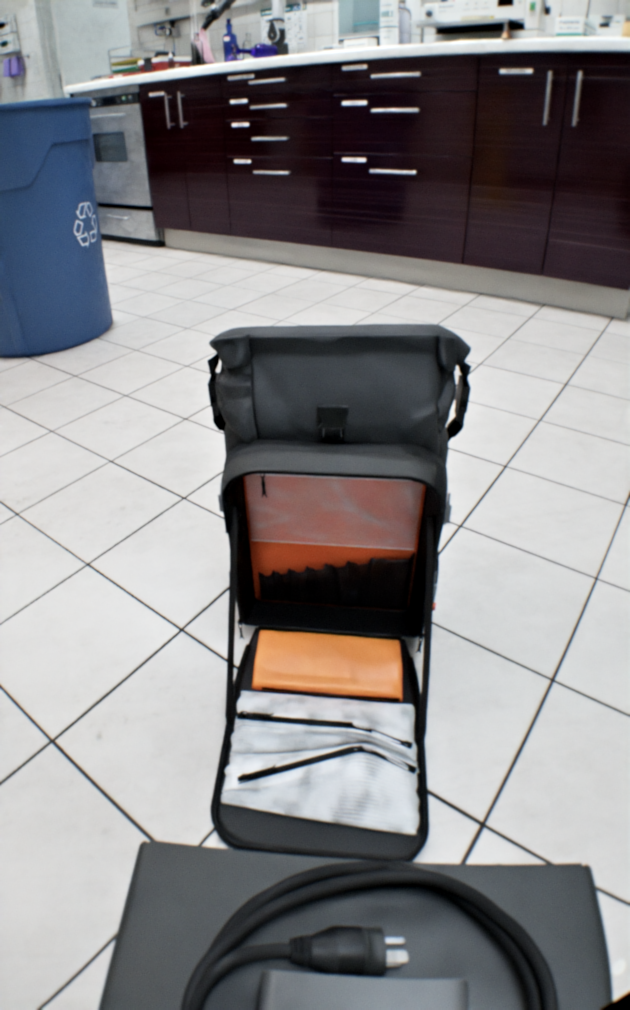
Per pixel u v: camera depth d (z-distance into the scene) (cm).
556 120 179.6
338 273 264.1
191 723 76.5
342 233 250.2
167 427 147.8
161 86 279.9
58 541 111.1
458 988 26.1
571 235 191.9
